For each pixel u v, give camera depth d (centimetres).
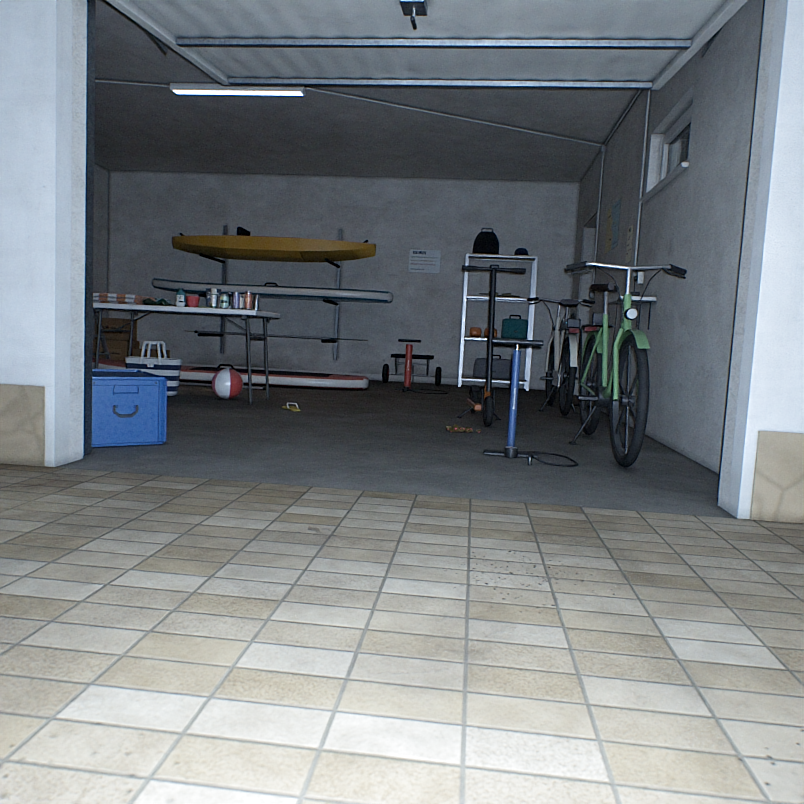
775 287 232.8
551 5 277.5
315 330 921.8
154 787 84.8
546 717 105.4
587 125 645.5
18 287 263.5
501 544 195.1
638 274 501.4
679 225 419.1
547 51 334.4
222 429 392.4
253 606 142.2
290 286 850.2
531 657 125.4
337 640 128.3
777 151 229.1
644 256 503.6
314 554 177.8
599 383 406.3
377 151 772.7
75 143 269.2
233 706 104.0
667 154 495.9
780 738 102.9
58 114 257.5
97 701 103.5
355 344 917.4
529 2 274.3
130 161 879.2
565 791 88.1
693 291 384.1
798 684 120.2
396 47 327.1
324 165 848.8
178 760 90.4
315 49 345.4
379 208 898.4
